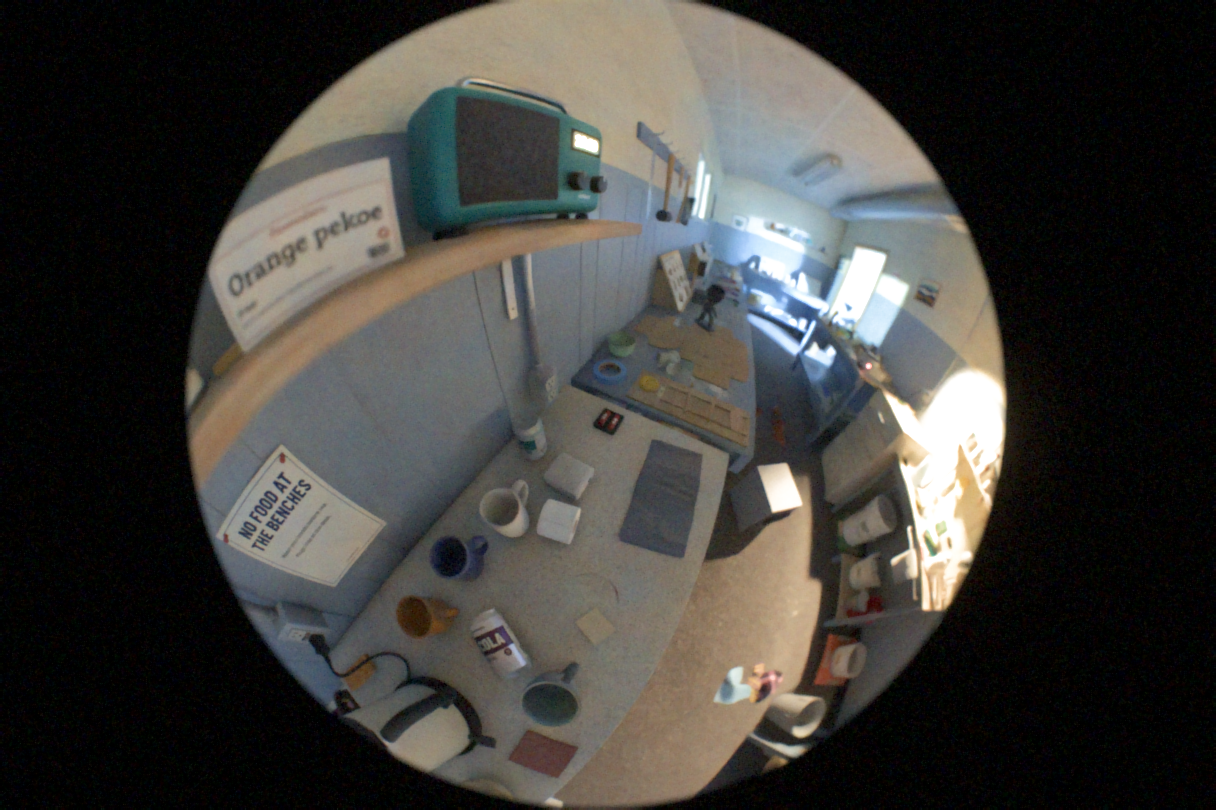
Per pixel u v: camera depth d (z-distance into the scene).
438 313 0.284
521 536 0.412
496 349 0.426
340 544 0.191
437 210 0.132
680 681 0.583
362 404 0.220
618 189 0.520
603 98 0.264
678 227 1.228
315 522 0.153
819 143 0.558
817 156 0.742
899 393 0.952
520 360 0.505
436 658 0.199
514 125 0.117
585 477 0.486
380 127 0.070
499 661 0.197
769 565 0.996
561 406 0.672
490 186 0.146
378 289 0.076
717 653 0.671
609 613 0.314
